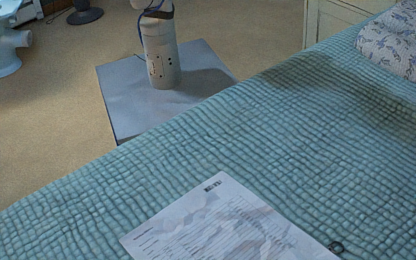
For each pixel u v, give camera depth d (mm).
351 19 1632
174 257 576
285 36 2365
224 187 671
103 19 2746
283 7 2675
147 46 1087
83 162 1685
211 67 1238
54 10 2936
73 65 2301
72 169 1658
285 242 581
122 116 1089
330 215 610
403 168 666
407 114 772
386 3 1449
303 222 607
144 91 1169
